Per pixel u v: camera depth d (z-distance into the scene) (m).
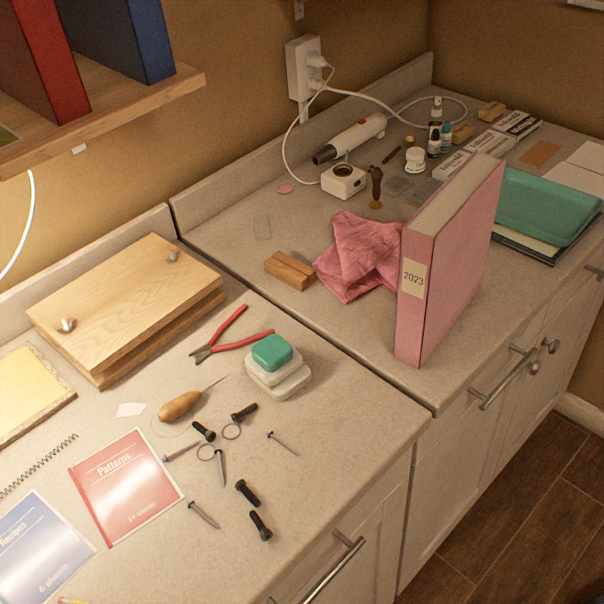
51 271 0.988
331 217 1.148
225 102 1.126
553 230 1.058
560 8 1.223
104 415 0.872
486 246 0.922
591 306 1.463
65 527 0.753
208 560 0.712
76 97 0.679
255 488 0.773
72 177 0.973
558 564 1.550
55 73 0.649
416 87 1.489
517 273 1.017
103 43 0.760
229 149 1.190
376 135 1.356
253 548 0.718
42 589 0.701
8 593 0.701
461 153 1.256
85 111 0.694
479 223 0.840
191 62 1.031
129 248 1.054
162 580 0.699
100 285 0.990
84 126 0.679
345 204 1.192
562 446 1.786
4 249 0.948
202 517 0.750
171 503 0.765
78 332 0.917
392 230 1.081
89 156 0.977
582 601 1.484
